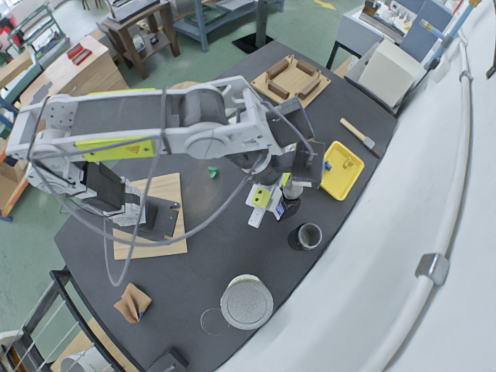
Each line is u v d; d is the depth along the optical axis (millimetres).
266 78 726
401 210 314
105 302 487
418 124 485
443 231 152
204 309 499
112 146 168
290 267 542
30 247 1250
